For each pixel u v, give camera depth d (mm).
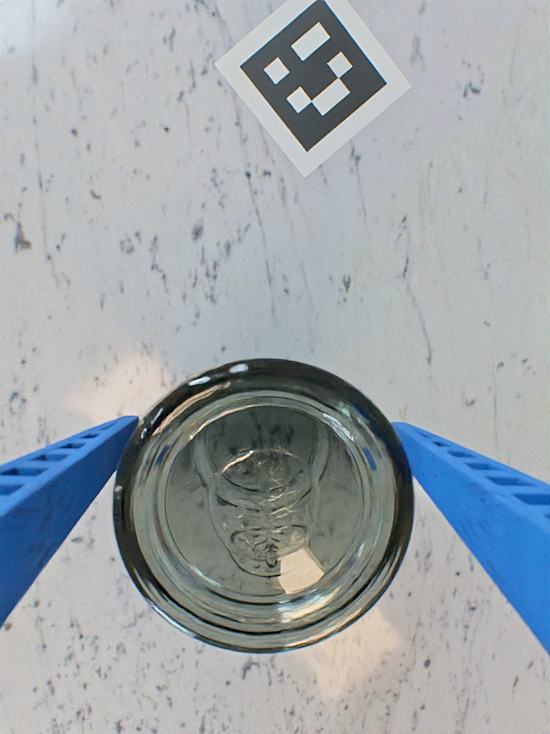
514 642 216
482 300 201
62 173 189
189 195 192
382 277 198
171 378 198
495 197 197
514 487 86
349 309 199
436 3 189
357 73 190
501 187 197
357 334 200
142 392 198
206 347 198
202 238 194
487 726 219
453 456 106
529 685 218
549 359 205
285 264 196
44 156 188
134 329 196
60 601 205
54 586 204
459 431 206
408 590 212
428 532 209
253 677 212
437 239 198
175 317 196
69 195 190
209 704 212
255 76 189
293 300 198
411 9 189
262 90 189
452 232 198
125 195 191
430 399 204
